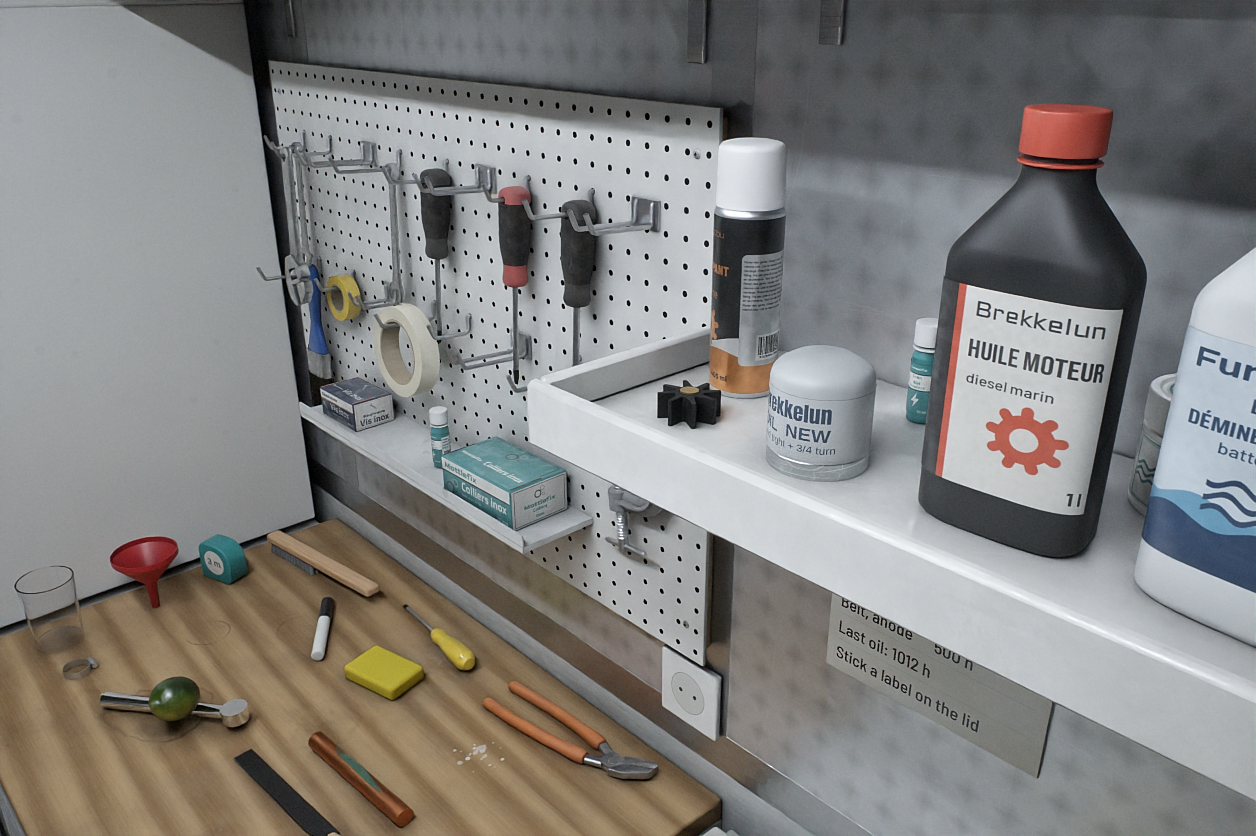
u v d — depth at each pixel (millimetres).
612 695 1247
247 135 1469
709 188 872
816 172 814
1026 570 552
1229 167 594
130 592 1519
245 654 1378
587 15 958
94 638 1411
